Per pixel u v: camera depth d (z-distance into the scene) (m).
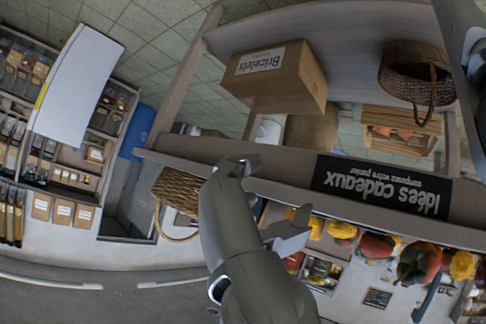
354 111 1.232
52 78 0.899
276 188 0.300
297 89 0.605
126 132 2.680
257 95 0.745
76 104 1.082
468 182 0.139
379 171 0.246
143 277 2.619
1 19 0.521
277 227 0.169
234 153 0.429
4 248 1.116
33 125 0.866
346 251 0.531
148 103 2.683
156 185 0.583
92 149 1.877
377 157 1.828
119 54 1.229
